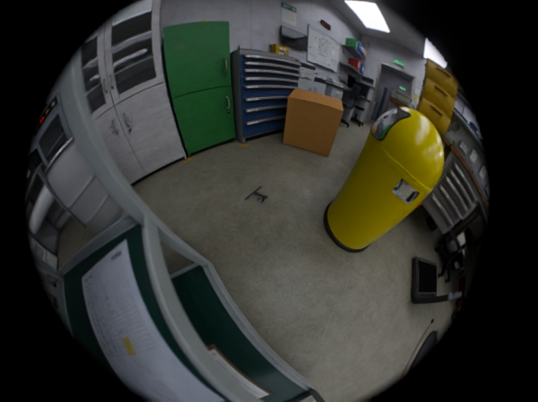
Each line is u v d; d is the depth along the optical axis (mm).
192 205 817
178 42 373
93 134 55
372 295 412
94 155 65
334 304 433
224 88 881
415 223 654
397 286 388
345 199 542
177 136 953
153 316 88
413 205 255
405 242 568
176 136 947
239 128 1233
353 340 266
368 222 430
